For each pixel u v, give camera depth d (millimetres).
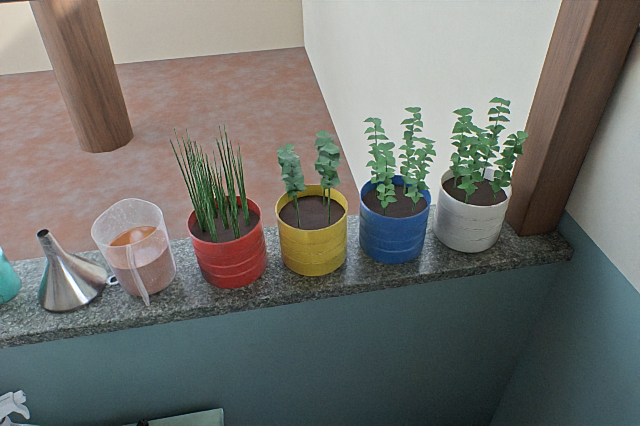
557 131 762
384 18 1921
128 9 4372
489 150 851
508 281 947
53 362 866
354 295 891
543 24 894
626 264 763
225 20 4583
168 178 3144
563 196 864
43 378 891
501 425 1320
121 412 1014
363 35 2312
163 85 4257
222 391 1029
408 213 838
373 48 2156
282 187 3030
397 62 1826
